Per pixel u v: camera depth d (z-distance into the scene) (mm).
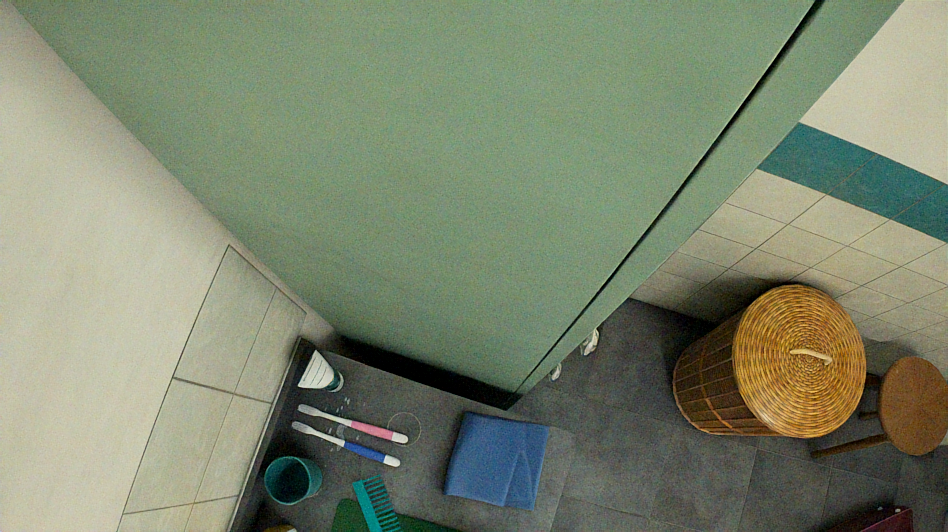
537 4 150
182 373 549
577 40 158
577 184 240
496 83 191
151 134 350
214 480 690
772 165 933
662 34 144
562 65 171
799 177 932
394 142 257
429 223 342
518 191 264
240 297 637
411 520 840
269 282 705
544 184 249
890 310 1258
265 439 817
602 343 1785
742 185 1025
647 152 200
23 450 339
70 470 398
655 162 204
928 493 1584
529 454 872
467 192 284
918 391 1272
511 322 513
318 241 466
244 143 315
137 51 244
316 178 332
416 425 892
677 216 239
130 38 234
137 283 441
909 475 1609
